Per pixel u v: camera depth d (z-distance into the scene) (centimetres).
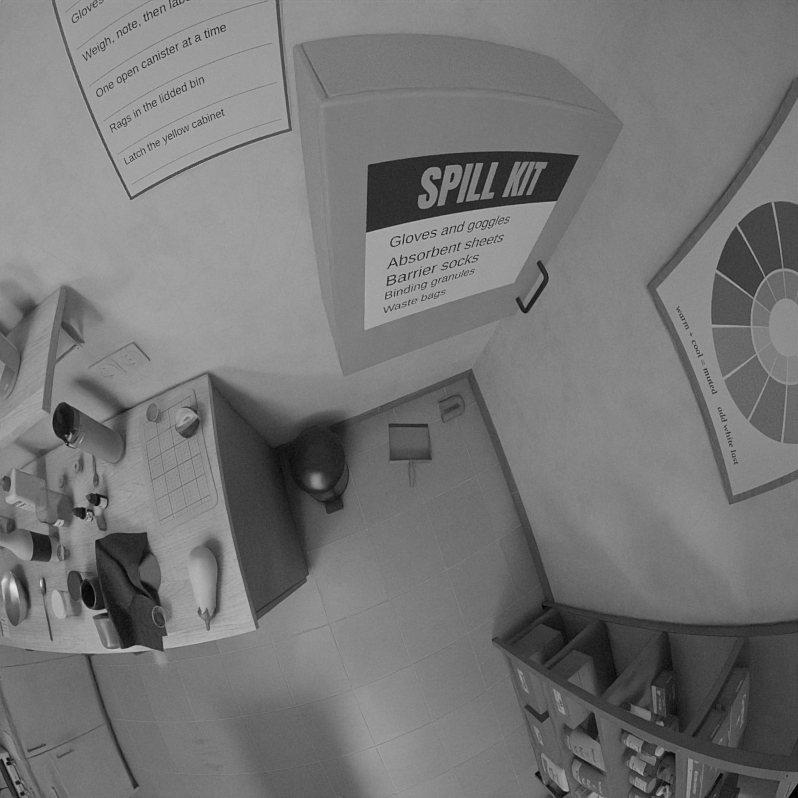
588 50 39.0
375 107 24.9
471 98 26.8
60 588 50.4
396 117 26.6
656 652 60.4
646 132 47.2
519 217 46.8
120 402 71.1
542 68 34.9
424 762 111.4
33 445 57.9
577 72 43.9
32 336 30.9
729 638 37.4
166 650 116.6
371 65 26.8
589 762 62.2
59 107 16.4
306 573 139.0
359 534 153.2
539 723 97.7
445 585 147.6
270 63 30.9
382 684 127.4
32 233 24.8
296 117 39.9
